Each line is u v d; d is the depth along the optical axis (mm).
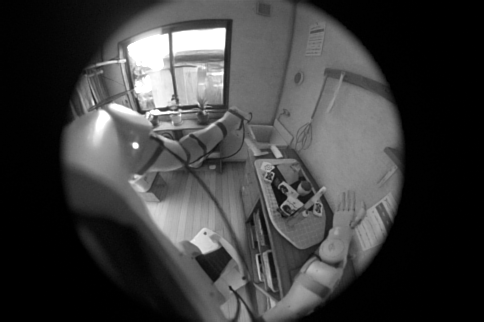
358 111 372
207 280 154
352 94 383
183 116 1313
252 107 1314
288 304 110
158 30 610
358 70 289
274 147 959
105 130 73
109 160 56
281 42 785
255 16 601
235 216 1250
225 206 1341
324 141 661
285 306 108
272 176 714
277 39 766
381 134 258
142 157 172
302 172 757
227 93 1169
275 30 697
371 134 316
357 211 375
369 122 317
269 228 513
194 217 1203
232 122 480
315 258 188
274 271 546
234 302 563
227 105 1269
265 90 1171
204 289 88
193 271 118
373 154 312
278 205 577
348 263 288
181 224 1121
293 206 436
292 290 142
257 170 777
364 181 360
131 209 65
